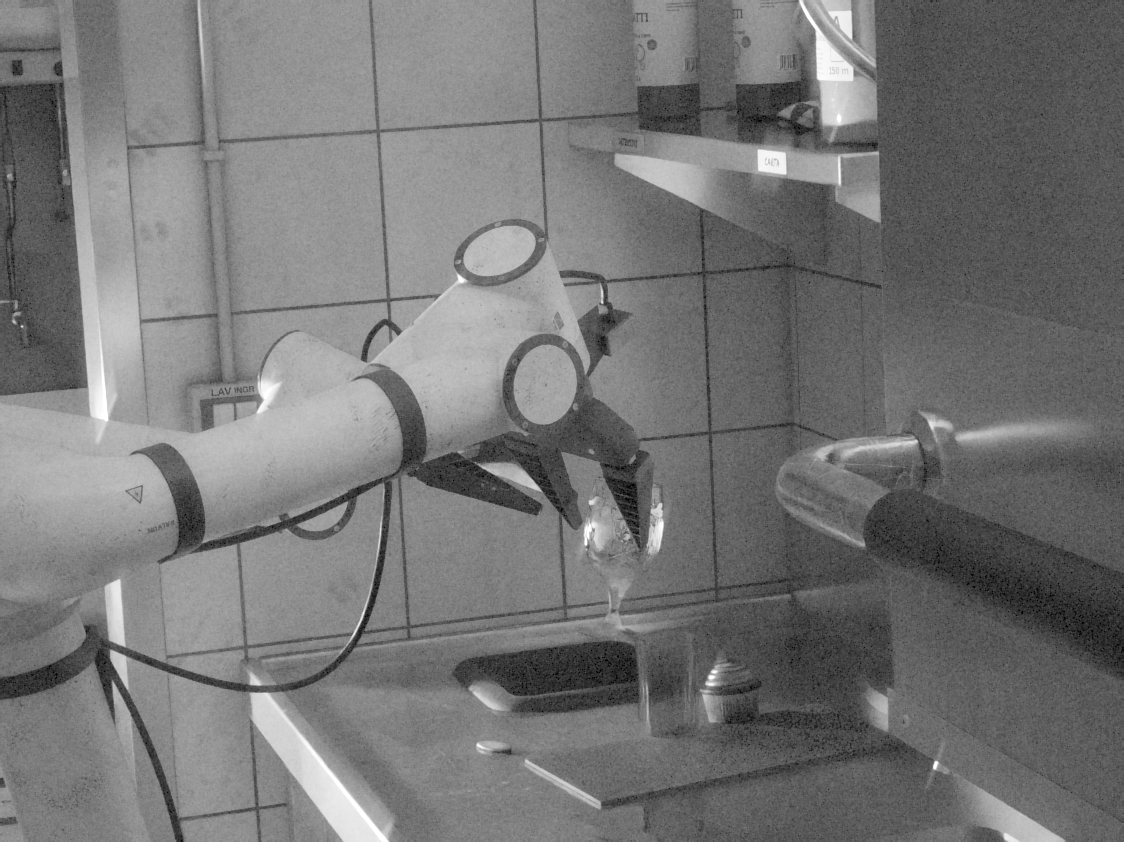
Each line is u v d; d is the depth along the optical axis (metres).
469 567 3.182
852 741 2.670
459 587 3.182
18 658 1.925
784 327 3.261
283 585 3.115
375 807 2.501
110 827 1.980
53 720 1.943
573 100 3.135
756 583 3.303
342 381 2.517
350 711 2.889
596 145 2.986
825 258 3.134
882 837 2.386
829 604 3.163
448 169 3.101
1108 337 0.984
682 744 2.689
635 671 3.001
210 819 3.130
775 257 3.243
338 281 3.081
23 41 5.430
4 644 1.919
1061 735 1.053
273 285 3.058
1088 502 1.012
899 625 1.195
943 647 1.152
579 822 2.471
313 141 3.047
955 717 1.147
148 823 3.103
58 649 1.938
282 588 3.115
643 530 2.327
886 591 2.996
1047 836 2.366
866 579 3.048
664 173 3.043
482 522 3.179
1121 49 0.952
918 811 2.453
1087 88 0.978
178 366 3.038
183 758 3.109
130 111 2.979
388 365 2.090
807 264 3.189
